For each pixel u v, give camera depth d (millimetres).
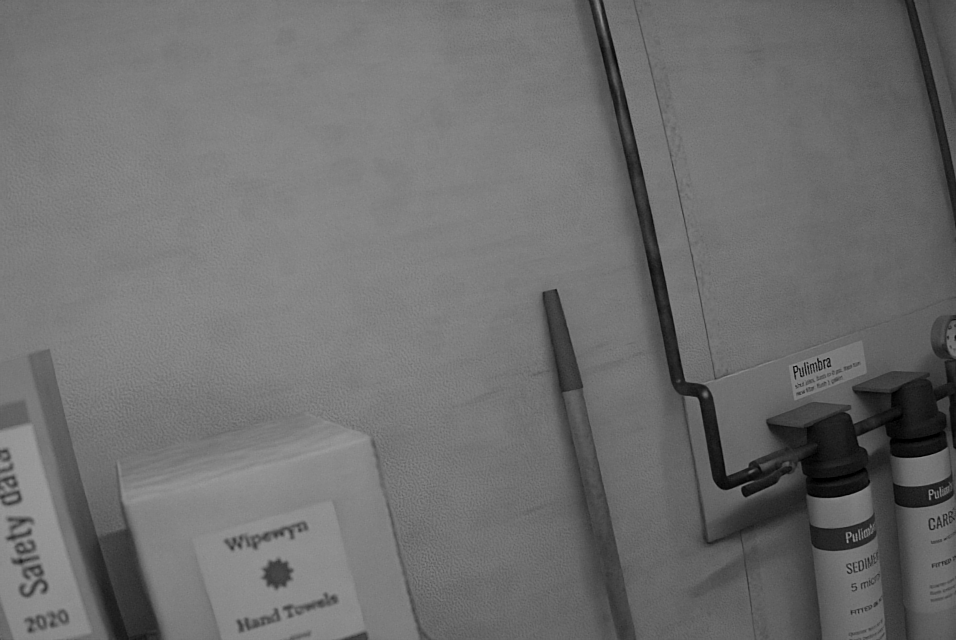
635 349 1145
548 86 1110
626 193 1145
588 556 1117
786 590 1230
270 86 990
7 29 884
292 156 998
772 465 1098
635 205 1149
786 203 1238
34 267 897
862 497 1113
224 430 966
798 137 1250
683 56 1182
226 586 642
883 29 1325
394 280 1037
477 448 1068
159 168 946
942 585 1180
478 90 1077
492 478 1074
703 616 1178
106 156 925
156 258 944
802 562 1241
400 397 1037
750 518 1197
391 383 1033
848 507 1111
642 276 1151
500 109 1087
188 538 635
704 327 1183
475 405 1068
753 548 1206
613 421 1132
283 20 995
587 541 1117
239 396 973
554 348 1085
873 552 1123
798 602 1238
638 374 1146
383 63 1036
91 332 918
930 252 1346
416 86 1050
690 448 1172
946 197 1365
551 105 1111
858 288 1285
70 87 911
